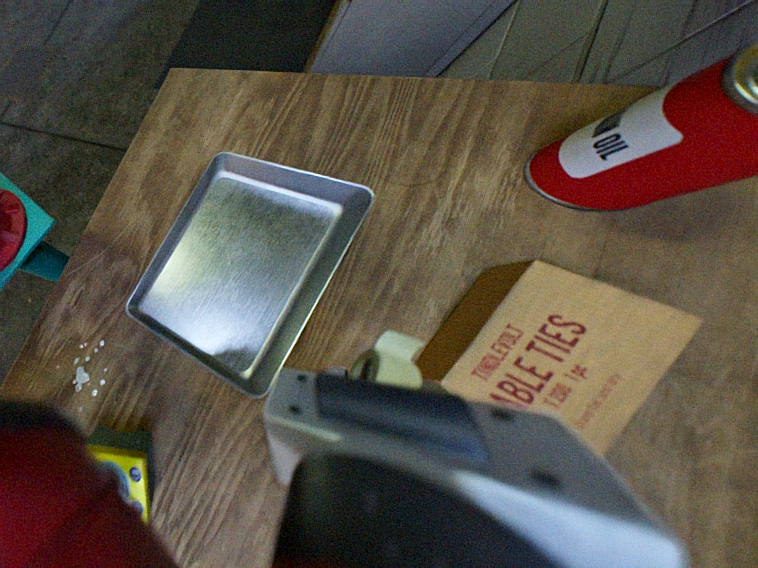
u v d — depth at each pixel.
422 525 0.075
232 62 1.444
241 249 0.339
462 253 0.262
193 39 1.599
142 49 1.751
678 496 0.185
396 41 0.883
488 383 0.208
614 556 0.076
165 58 1.649
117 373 0.359
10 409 0.084
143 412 0.333
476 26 0.772
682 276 0.210
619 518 0.076
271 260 0.322
